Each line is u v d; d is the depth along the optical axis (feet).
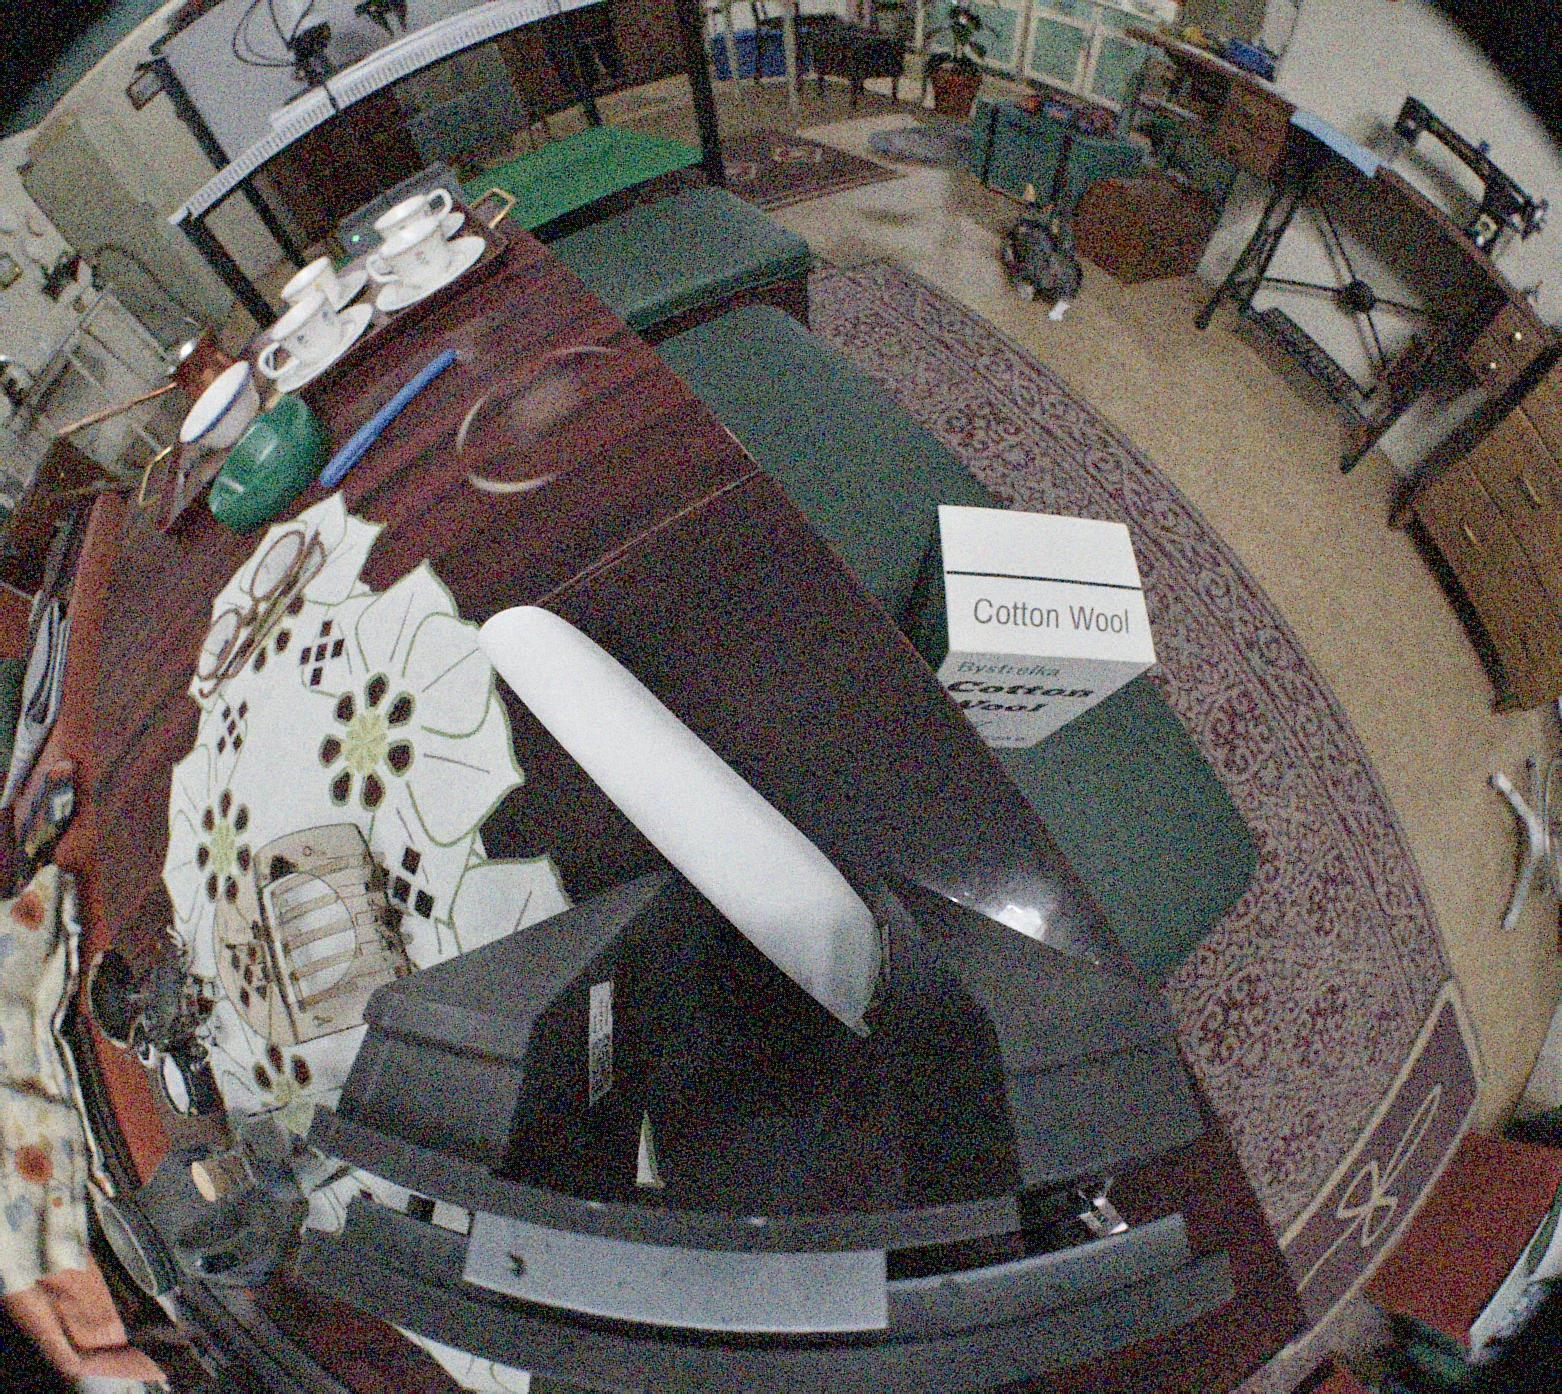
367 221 3.154
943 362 3.386
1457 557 2.152
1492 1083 1.280
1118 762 1.208
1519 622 1.697
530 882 0.668
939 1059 0.249
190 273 4.564
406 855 0.692
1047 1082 0.167
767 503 0.804
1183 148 3.750
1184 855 1.128
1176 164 4.054
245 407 0.983
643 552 0.796
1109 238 3.456
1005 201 4.254
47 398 2.372
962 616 0.742
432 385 0.994
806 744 0.696
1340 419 3.175
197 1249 0.224
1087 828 1.168
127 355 4.139
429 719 0.747
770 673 0.726
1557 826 1.394
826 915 0.431
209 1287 0.343
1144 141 5.448
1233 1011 2.076
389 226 1.069
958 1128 0.209
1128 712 1.248
